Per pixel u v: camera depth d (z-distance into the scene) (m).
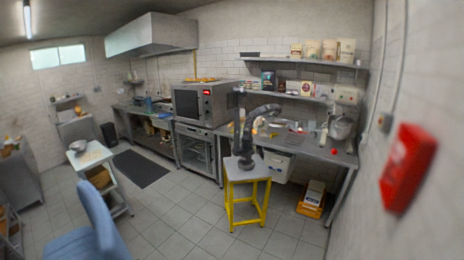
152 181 2.512
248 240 1.624
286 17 1.721
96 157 1.428
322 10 1.481
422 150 0.353
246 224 1.697
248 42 2.096
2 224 0.888
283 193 2.270
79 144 1.598
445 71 0.295
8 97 1.706
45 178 2.316
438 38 0.310
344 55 1.411
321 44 1.641
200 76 2.728
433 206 0.283
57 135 2.673
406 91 0.590
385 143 0.797
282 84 1.883
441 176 0.282
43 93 2.264
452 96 0.267
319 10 1.498
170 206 2.063
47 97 2.361
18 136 1.880
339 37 1.505
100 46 3.025
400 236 0.394
